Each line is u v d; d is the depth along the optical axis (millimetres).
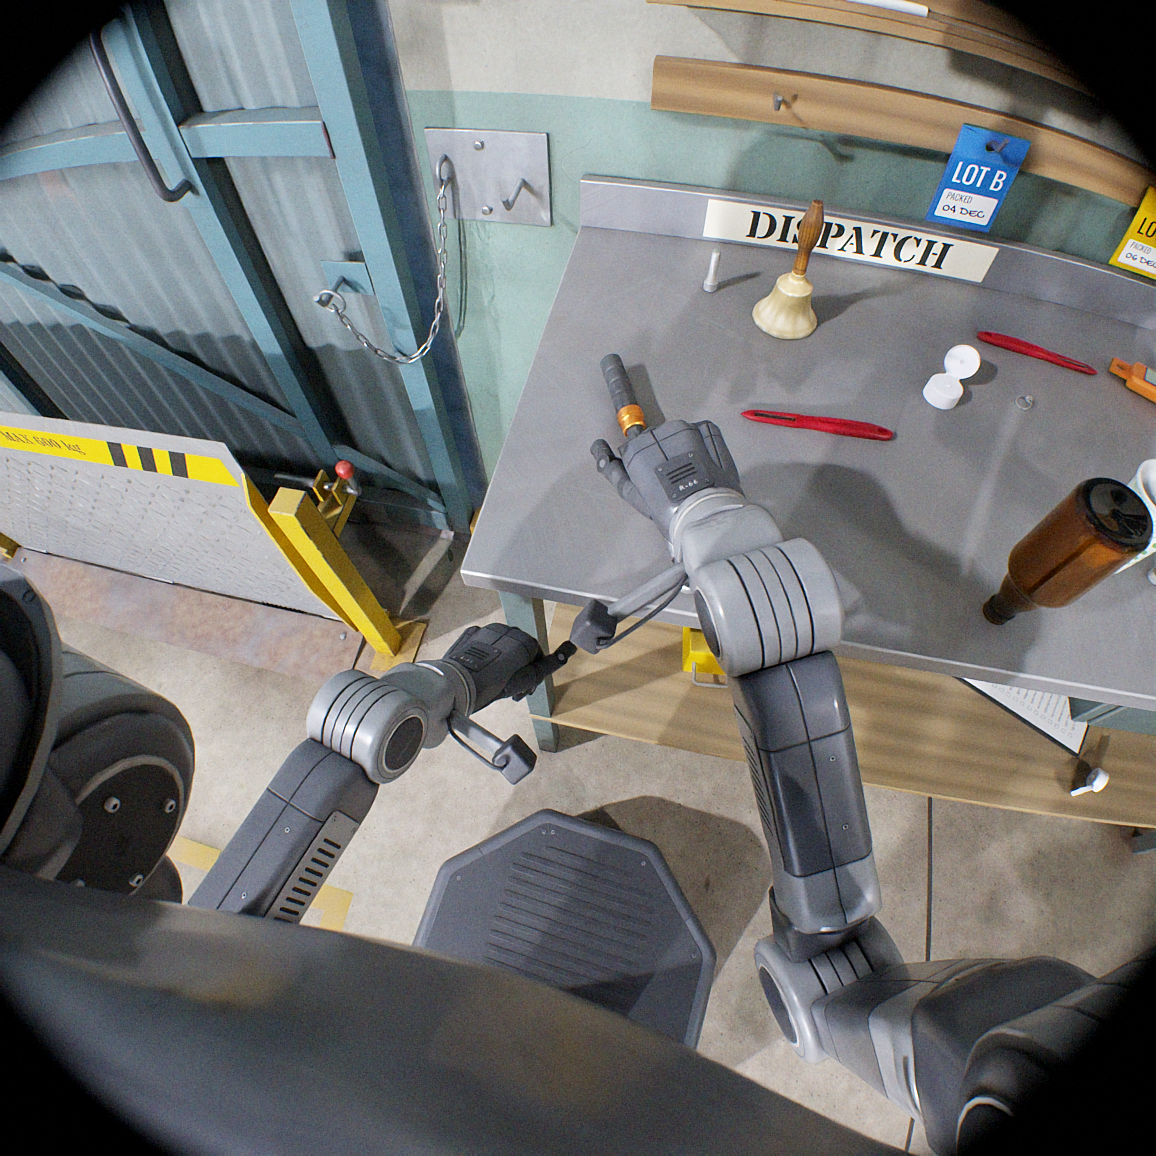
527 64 726
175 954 91
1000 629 556
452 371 1246
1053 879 1194
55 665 169
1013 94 610
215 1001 75
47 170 859
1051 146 627
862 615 568
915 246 786
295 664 1491
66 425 954
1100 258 741
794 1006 379
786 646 321
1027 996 211
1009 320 773
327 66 681
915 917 1181
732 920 1199
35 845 155
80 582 1612
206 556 1308
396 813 1319
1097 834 1232
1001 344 738
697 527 381
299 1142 58
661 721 1115
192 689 1467
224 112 786
